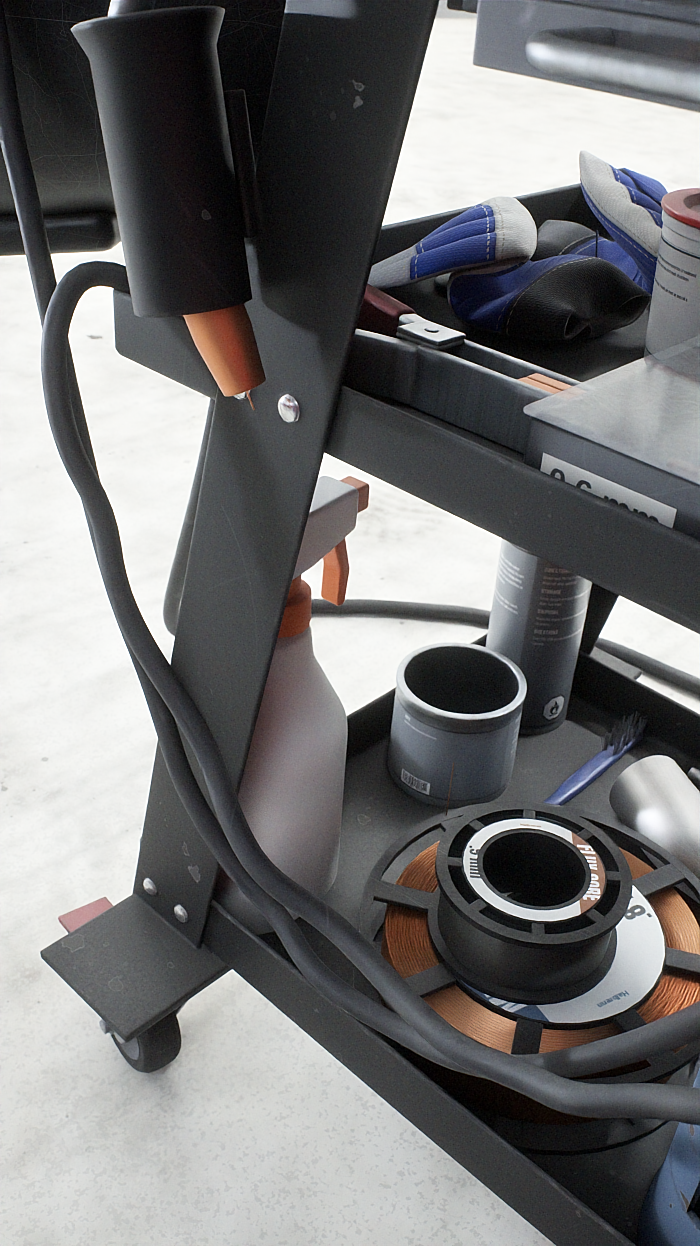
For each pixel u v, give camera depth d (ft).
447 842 2.025
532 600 2.606
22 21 1.628
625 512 1.203
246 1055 2.458
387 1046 1.905
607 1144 1.900
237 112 1.343
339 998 1.805
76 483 1.655
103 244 1.948
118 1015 2.087
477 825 2.065
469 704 2.747
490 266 1.819
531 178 9.236
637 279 2.067
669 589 1.197
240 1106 2.357
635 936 2.064
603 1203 1.827
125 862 2.898
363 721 2.667
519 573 2.593
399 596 3.989
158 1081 2.393
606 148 10.425
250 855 1.652
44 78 1.675
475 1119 1.802
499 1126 1.919
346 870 2.400
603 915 1.925
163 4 1.591
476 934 1.919
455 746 2.480
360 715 2.647
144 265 1.329
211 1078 2.407
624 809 2.480
